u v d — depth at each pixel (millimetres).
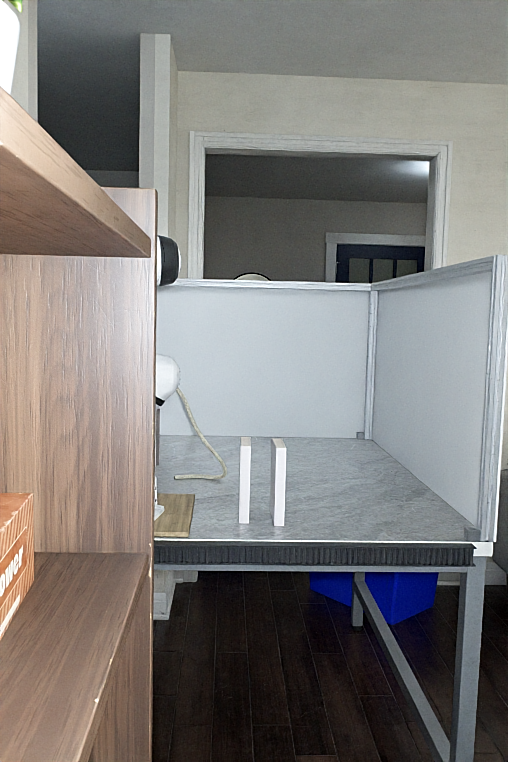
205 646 2662
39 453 695
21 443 693
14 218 414
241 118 3108
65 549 706
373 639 2755
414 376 2169
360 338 2760
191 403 2757
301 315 2741
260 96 3101
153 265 681
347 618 2944
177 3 2408
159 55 2684
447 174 3154
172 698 2293
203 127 3105
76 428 694
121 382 691
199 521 1608
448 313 1850
